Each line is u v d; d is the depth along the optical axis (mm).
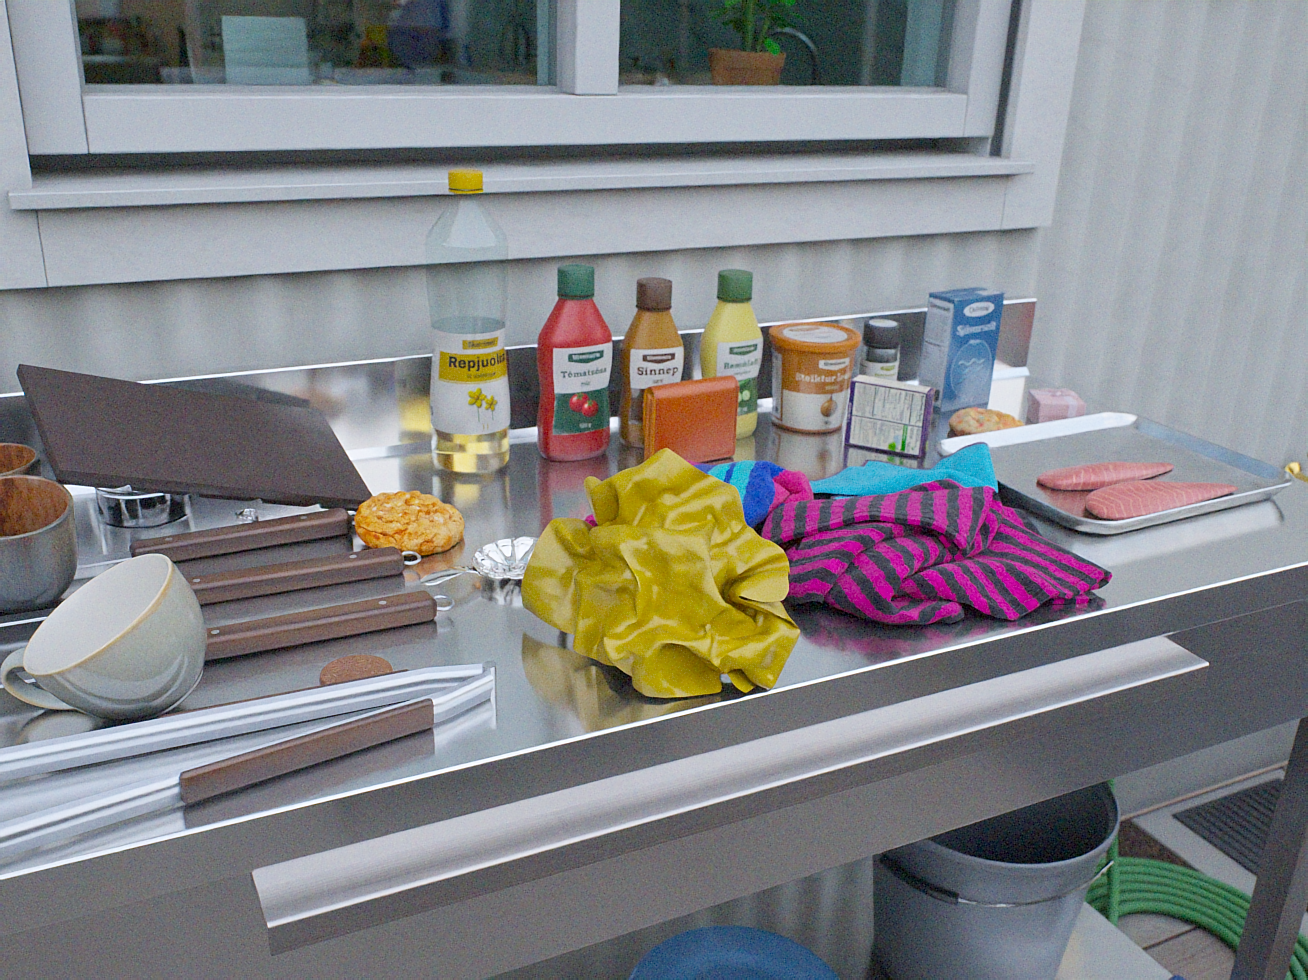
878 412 1313
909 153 1577
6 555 878
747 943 1489
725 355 1296
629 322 1416
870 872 1693
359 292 1260
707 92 1398
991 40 1501
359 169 1266
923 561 973
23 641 886
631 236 1341
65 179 1137
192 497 1143
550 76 1329
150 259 1133
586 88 1295
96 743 746
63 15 1065
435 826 788
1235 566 1080
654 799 842
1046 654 977
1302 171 1824
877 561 965
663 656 838
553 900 855
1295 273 1889
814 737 913
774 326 1390
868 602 943
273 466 1075
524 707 828
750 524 1073
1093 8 1553
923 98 1487
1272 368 1941
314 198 1154
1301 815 1291
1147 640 1053
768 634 850
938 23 1546
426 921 812
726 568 873
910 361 1538
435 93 1254
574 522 927
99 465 948
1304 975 1820
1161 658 1052
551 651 899
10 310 1115
